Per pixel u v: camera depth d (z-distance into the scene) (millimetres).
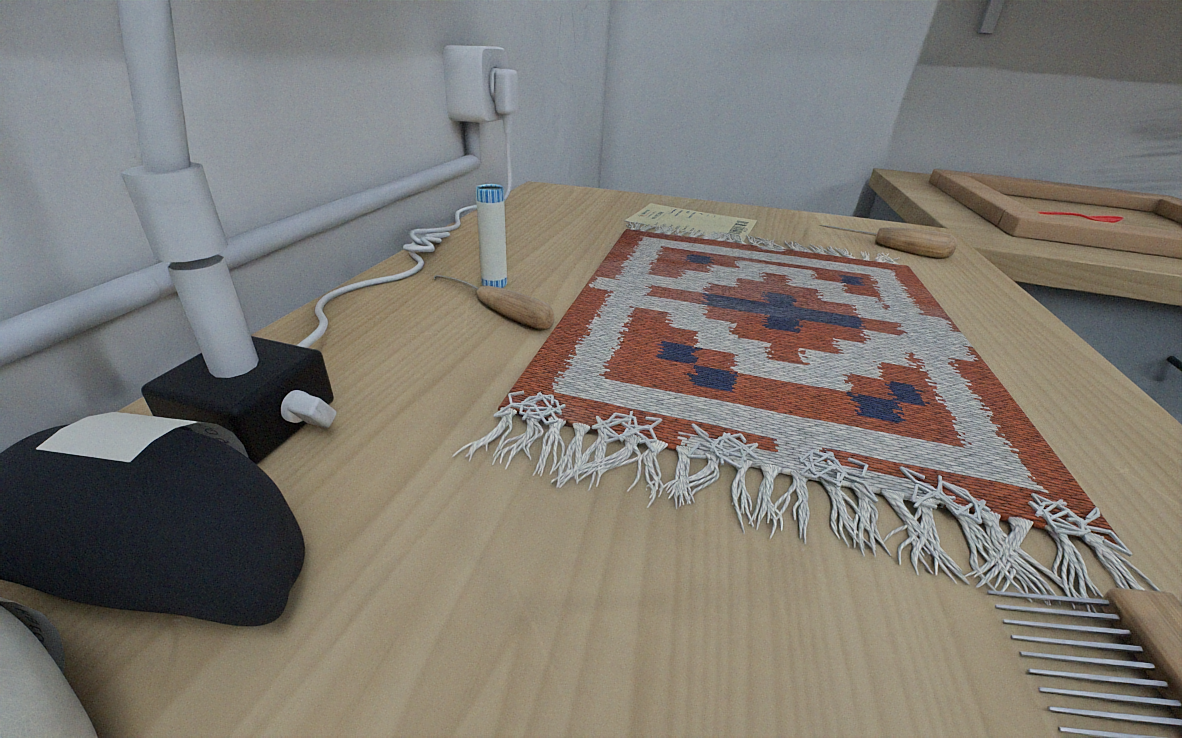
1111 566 202
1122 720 152
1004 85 1026
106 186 269
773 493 234
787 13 1076
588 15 1018
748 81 1162
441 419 273
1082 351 368
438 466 242
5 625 126
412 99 518
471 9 592
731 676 163
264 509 168
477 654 167
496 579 191
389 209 516
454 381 304
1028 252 643
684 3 1121
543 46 824
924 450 257
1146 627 166
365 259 494
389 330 356
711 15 1118
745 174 1264
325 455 245
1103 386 326
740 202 1301
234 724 145
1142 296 621
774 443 258
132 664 158
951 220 766
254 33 335
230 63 324
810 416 279
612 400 285
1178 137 978
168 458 165
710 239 547
